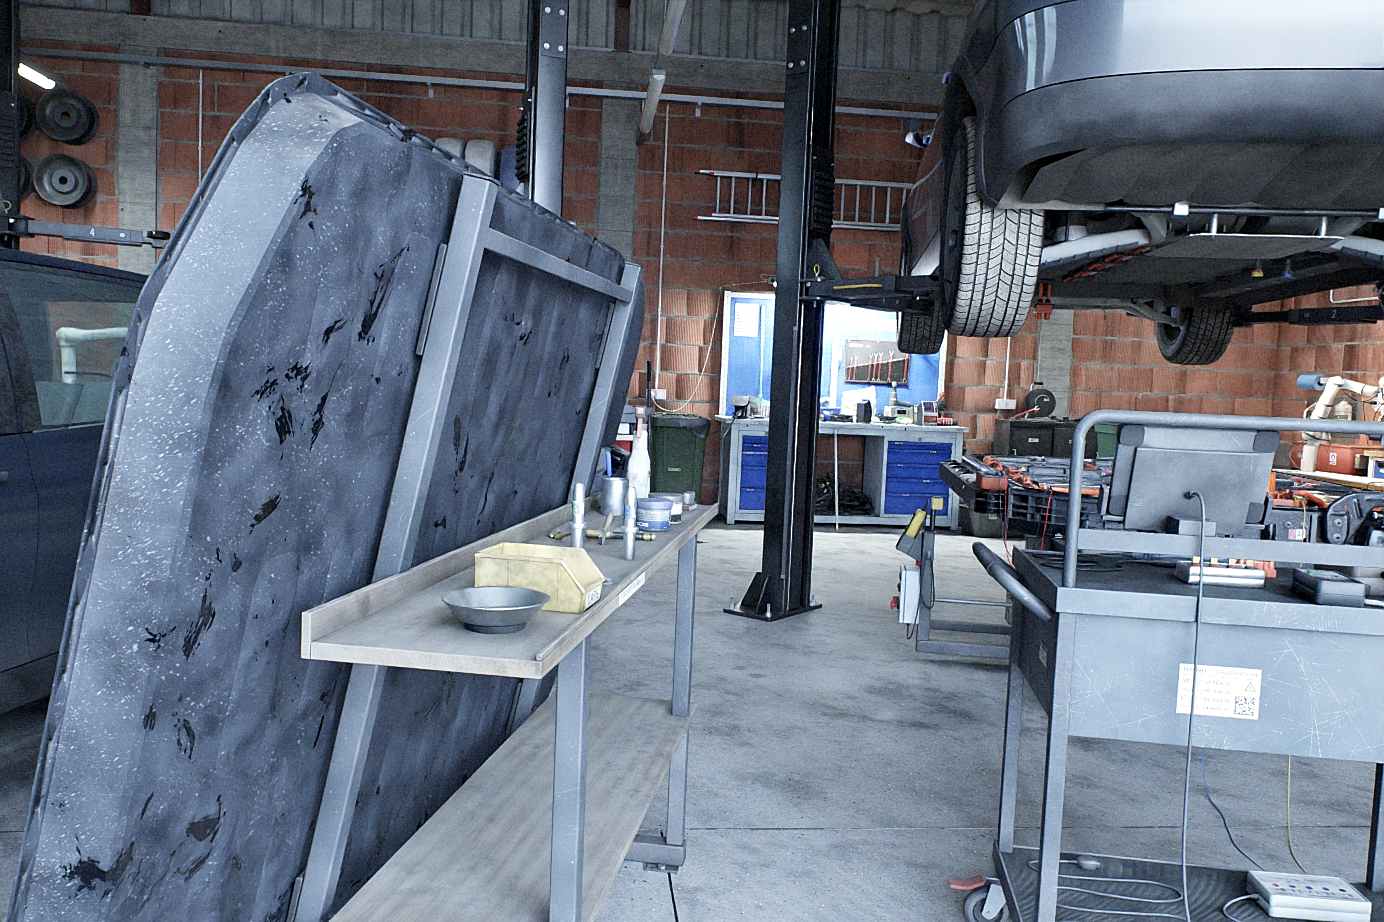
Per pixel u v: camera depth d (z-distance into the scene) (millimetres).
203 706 1173
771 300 9279
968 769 3287
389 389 1419
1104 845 2771
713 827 2778
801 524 5401
